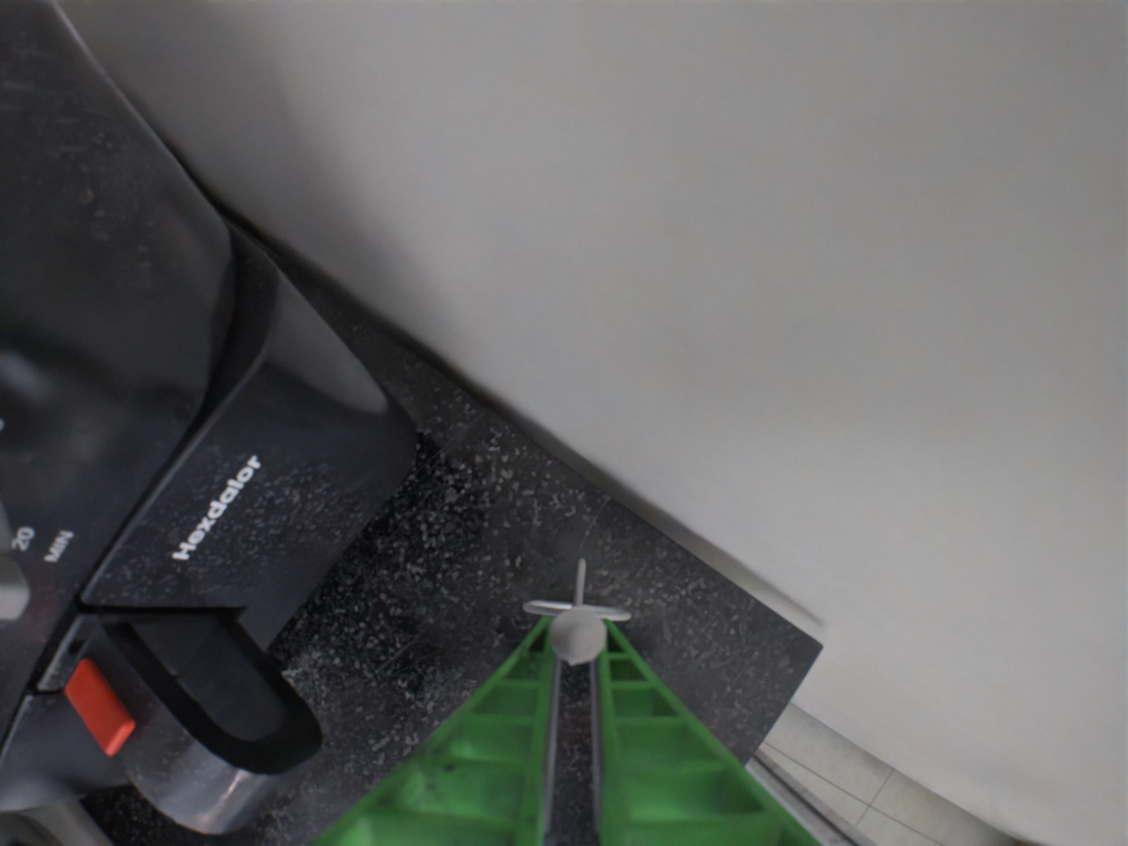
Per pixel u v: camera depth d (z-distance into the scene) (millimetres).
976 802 637
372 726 255
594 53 70
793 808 552
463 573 278
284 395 151
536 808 67
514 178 114
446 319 253
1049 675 126
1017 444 75
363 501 243
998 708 188
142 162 96
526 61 80
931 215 57
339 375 179
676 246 99
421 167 137
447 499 290
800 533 183
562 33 70
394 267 235
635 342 146
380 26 92
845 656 310
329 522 225
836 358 94
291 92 142
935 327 71
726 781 75
